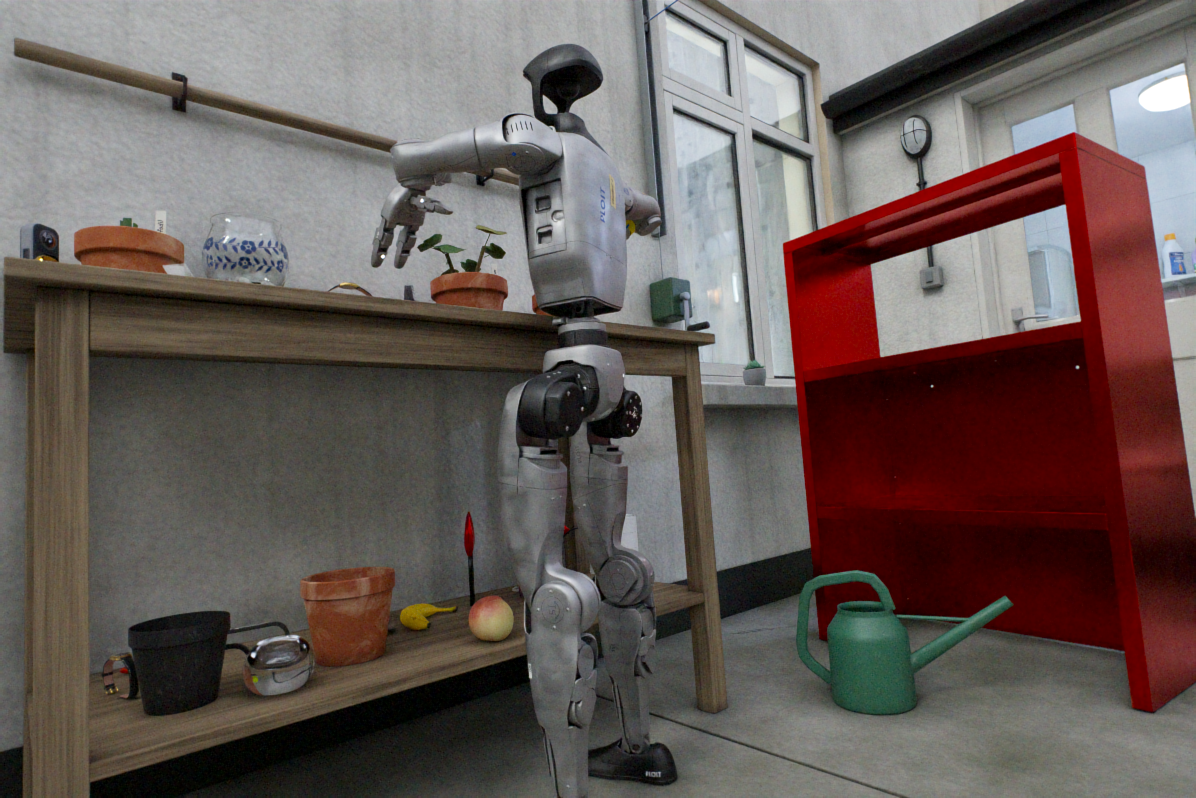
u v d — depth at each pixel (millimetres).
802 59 3204
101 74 1287
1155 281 1622
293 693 1003
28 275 782
